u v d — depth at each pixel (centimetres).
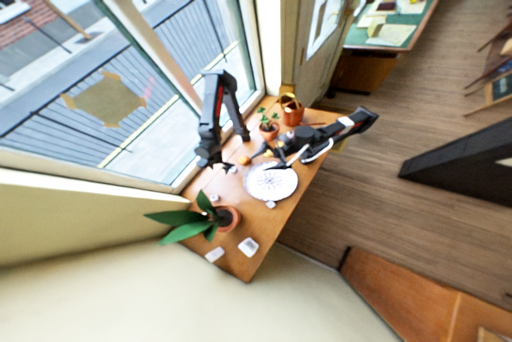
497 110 167.4
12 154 28.7
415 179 146.4
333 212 151.6
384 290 79.5
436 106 181.4
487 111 168.8
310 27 80.7
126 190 47.4
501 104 169.5
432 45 223.4
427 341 53.3
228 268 59.6
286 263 99.6
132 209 46.8
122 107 41.3
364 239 138.0
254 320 41.2
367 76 181.2
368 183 157.6
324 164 174.0
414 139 169.1
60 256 36.5
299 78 106.8
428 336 53.8
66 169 36.2
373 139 177.0
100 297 30.9
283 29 61.8
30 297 26.2
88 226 38.3
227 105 57.6
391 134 175.9
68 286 30.5
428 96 188.9
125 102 41.3
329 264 134.5
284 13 57.1
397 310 68.1
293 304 56.3
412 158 149.8
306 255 140.2
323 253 138.7
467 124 166.4
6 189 24.3
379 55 210.9
